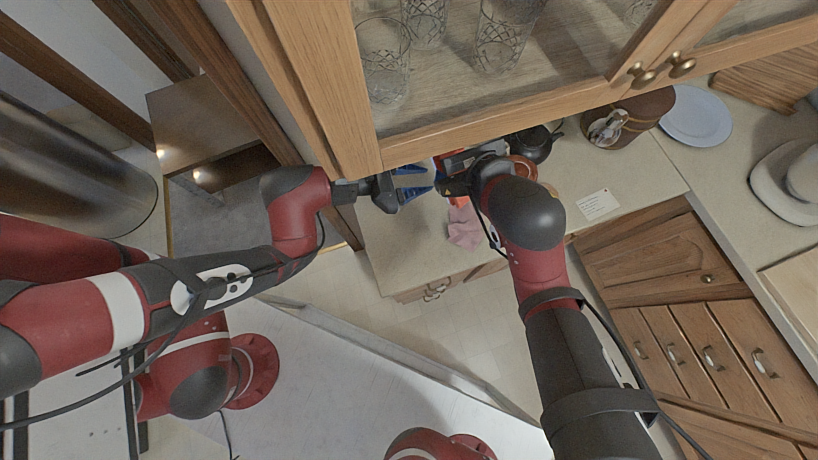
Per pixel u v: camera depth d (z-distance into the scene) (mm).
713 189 947
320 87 263
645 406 284
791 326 810
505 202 408
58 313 267
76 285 292
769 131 1018
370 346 1505
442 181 585
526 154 899
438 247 891
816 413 826
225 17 468
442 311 1703
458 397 844
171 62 2010
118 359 499
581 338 350
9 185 1287
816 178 797
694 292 1089
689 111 1036
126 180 1739
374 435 815
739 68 1042
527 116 426
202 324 574
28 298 260
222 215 1910
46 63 1387
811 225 884
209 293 378
